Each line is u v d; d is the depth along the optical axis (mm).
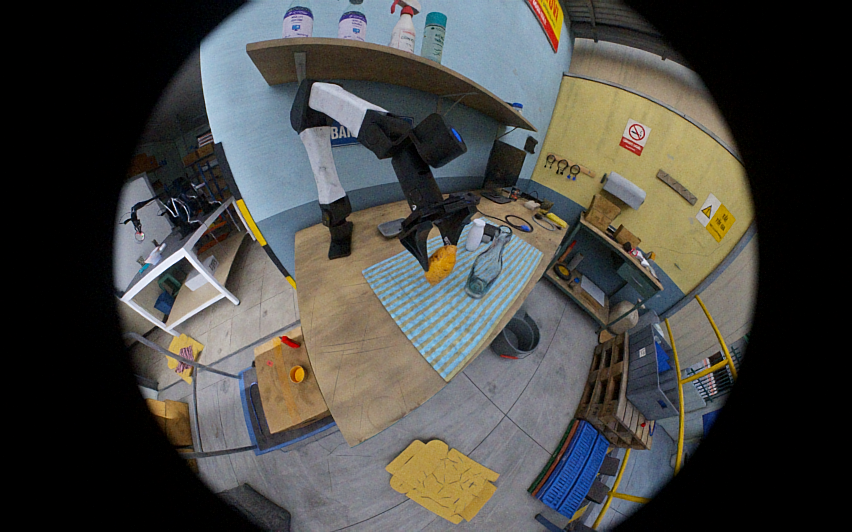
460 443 510
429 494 260
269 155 251
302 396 336
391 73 245
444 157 180
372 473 320
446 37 237
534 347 764
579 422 452
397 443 484
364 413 160
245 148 182
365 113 153
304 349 474
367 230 505
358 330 264
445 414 641
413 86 354
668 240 510
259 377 308
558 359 894
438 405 680
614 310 1027
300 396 333
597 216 869
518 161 814
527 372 839
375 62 177
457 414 644
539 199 1518
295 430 311
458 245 493
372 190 594
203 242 1129
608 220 802
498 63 403
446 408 669
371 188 584
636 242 671
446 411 655
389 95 357
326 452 343
